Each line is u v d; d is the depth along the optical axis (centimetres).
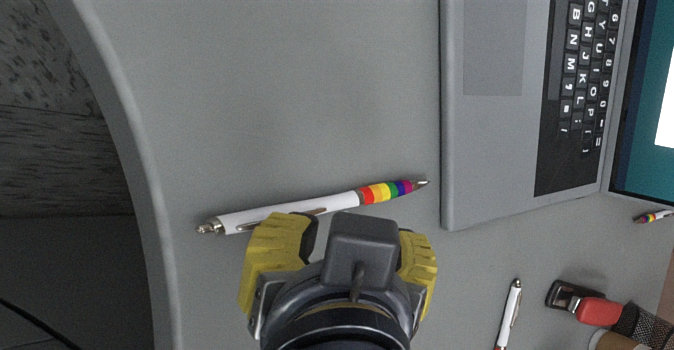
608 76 49.8
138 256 71.9
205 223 27.3
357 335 16.1
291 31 27.8
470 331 48.7
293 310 17.5
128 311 60.7
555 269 57.5
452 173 37.8
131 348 55.2
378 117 33.1
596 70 47.8
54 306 61.0
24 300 61.9
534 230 51.4
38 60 77.1
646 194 54.5
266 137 28.4
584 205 57.8
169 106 25.5
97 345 55.5
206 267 28.6
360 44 30.7
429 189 38.4
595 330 72.6
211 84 26.2
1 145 77.9
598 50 47.0
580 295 63.2
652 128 51.8
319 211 30.6
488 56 36.7
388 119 33.7
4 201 79.5
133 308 61.2
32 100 77.7
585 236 60.5
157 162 25.9
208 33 25.6
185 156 26.4
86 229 77.3
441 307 44.2
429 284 22.7
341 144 31.7
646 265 80.0
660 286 88.8
